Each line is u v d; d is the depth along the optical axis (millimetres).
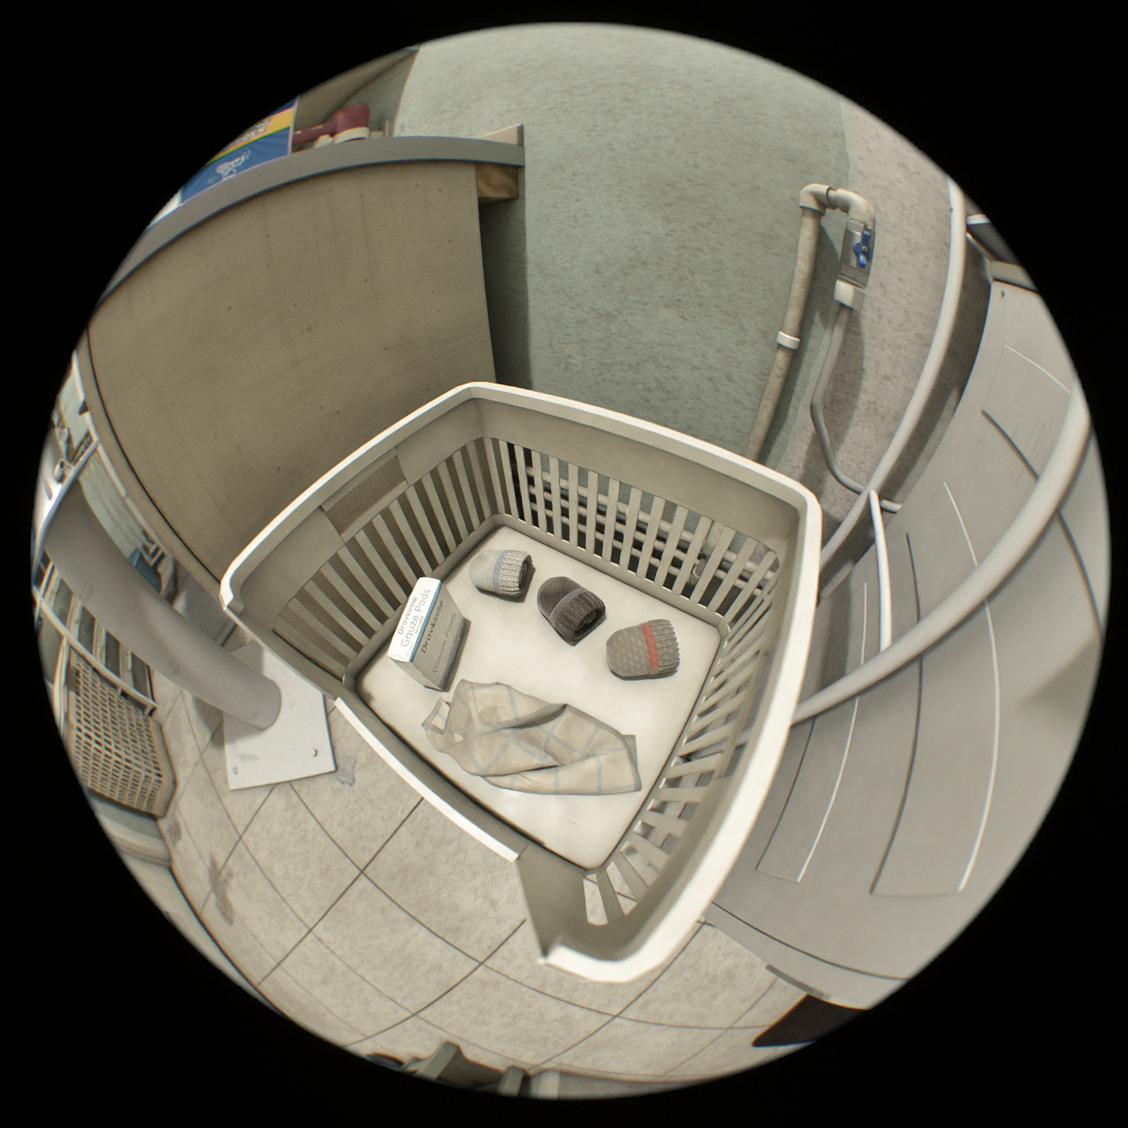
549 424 356
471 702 299
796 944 71
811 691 319
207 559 203
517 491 810
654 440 288
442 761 333
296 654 271
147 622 227
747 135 96
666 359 398
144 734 292
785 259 213
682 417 451
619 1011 192
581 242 318
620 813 300
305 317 195
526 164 231
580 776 291
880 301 174
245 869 269
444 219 238
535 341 482
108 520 408
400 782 526
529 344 492
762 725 135
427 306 308
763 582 571
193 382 125
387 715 363
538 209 294
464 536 498
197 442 155
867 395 264
